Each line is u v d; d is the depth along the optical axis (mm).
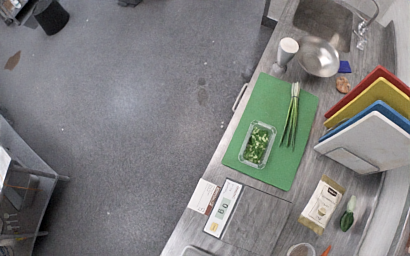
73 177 1828
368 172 796
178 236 843
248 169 896
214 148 1852
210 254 816
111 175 1823
